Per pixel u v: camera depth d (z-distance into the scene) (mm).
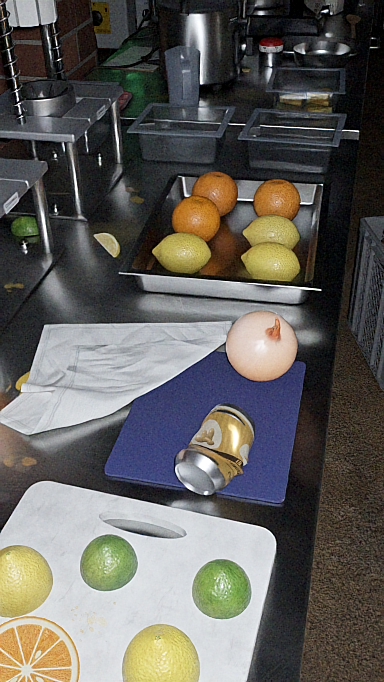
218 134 1400
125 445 701
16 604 537
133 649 489
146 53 1892
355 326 2342
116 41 2868
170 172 1254
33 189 954
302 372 786
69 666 484
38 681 473
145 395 761
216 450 653
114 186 1212
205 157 1306
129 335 855
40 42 1636
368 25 2096
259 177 1227
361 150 3630
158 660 477
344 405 2061
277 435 706
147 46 1967
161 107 1542
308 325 865
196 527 608
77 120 1074
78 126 1053
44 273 972
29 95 1163
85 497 639
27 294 929
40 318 893
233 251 1012
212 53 1566
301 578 577
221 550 589
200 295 920
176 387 770
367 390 2112
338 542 1672
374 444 1930
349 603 1542
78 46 1757
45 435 721
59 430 726
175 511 623
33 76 1691
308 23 1941
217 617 537
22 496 656
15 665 475
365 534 1689
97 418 739
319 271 891
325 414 735
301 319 876
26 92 1156
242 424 651
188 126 1478
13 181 895
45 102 1084
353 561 1628
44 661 482
